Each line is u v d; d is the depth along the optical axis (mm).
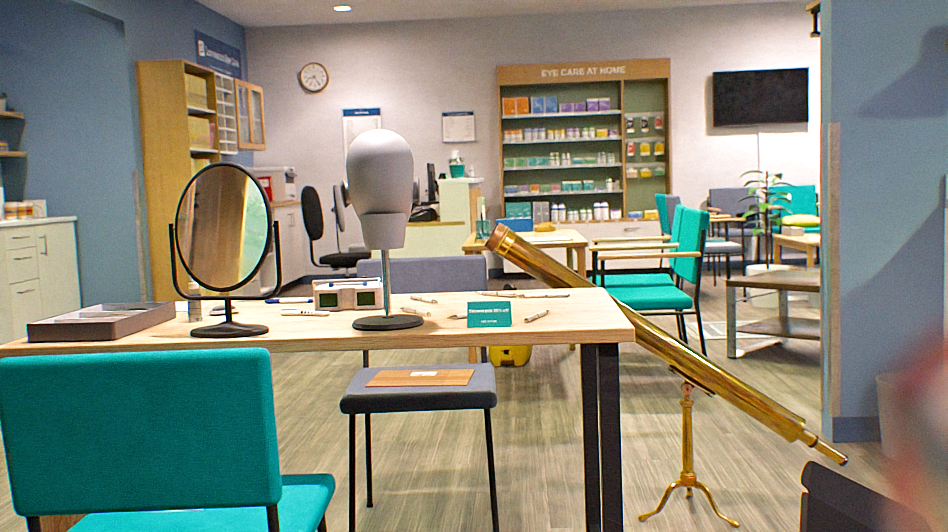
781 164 9346
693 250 4367
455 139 9454
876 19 3308
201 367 1360
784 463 3234
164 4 7300
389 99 9457
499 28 9340
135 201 6657
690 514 2787
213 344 1808
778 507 2820
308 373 5081
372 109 9462
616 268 9159
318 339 1798
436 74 9412
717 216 7571
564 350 5456
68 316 2021
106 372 1362
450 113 9431
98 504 1408
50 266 6315
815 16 3685
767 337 5603
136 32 6740
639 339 2706
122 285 6722
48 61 6589
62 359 1367
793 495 2918
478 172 9488
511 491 3047
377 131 1842
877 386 3277
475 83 9403
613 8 9162
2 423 1382
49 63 6590
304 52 9450
